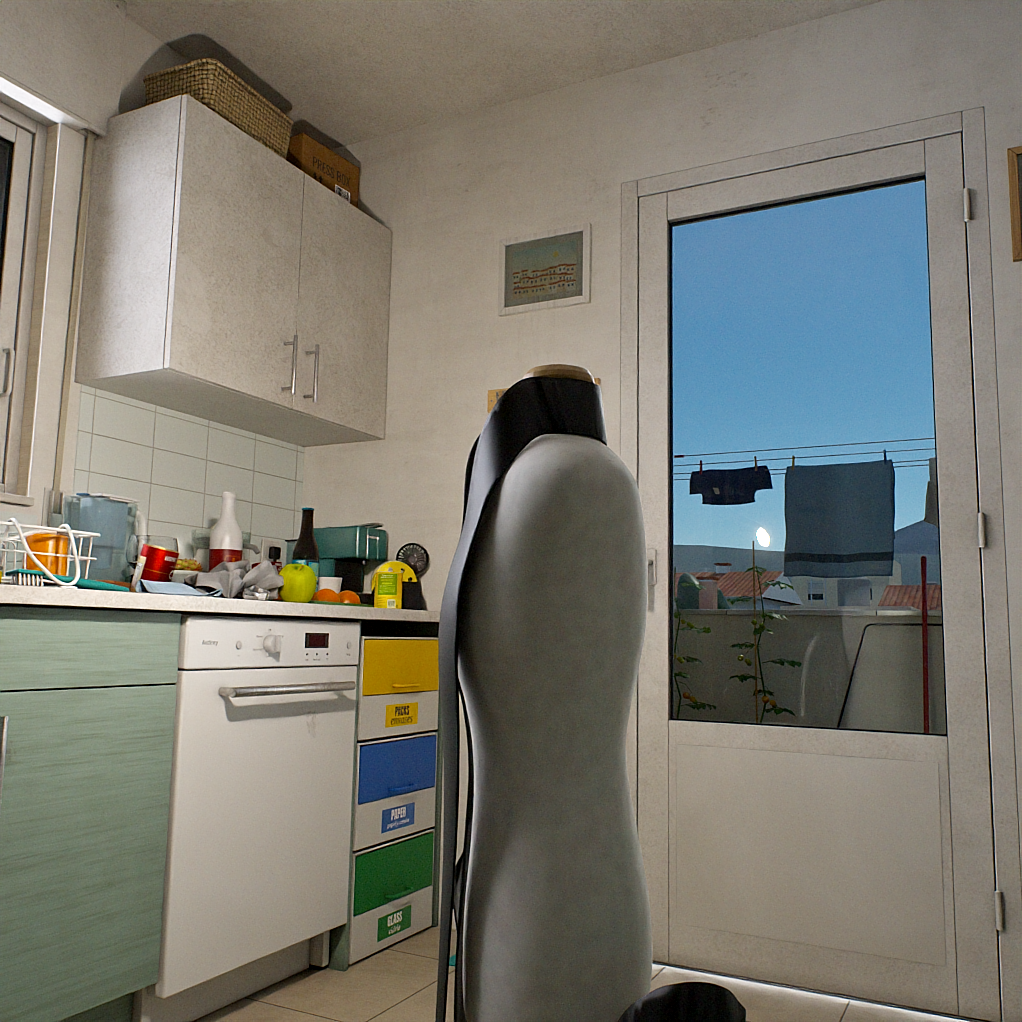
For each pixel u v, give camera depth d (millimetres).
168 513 2682
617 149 2815
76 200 2462
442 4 2556
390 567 3001
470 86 2934
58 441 2375
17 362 2344
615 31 2655
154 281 2338
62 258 2417
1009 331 2271
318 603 2379
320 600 2478
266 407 2662
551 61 2799
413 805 2685
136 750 1841
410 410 3041
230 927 2027
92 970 1733
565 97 2919
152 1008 1953
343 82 2926
